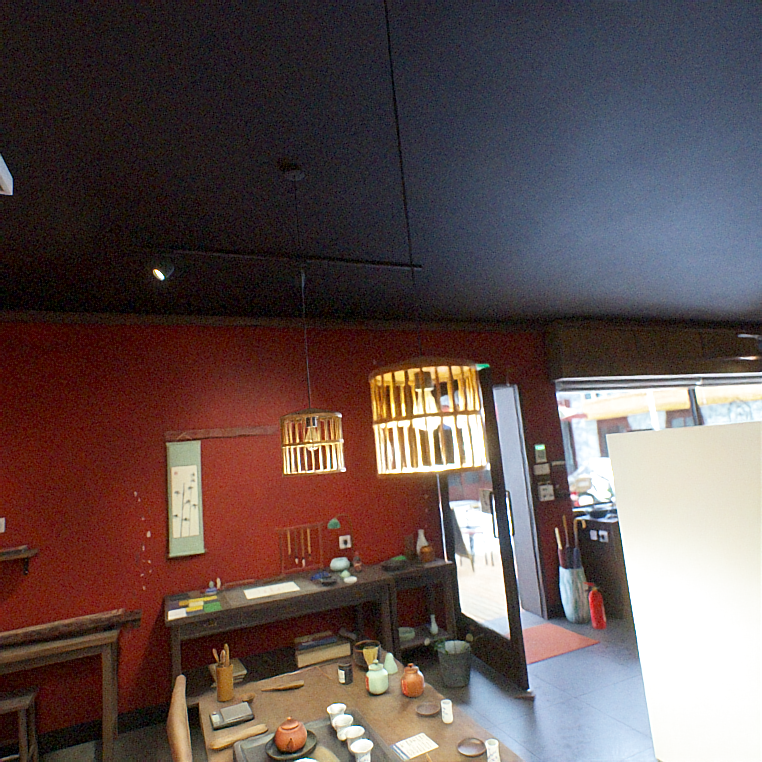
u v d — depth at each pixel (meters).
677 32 1.507
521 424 4.849
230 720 1.744
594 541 4.680
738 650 1.036
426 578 3.785
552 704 3.103
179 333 3.773
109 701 2.905
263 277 3.168
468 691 3.364
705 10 1.436
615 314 4.955
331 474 4.036
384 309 4.093
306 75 1.546
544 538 4.718
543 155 2.092
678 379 5.737
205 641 3.488
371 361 4.344
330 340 4.231
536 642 4.073
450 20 1.394
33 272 2.793
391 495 4.203
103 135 1.734
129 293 3.239
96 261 2.724
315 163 2.006
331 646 3.374
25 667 2.790
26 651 2.788
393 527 4.161
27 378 3.351
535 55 1.547
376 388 1.024
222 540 3.641
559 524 4.812
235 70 1.502
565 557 4.569
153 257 2.737
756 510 0.997
